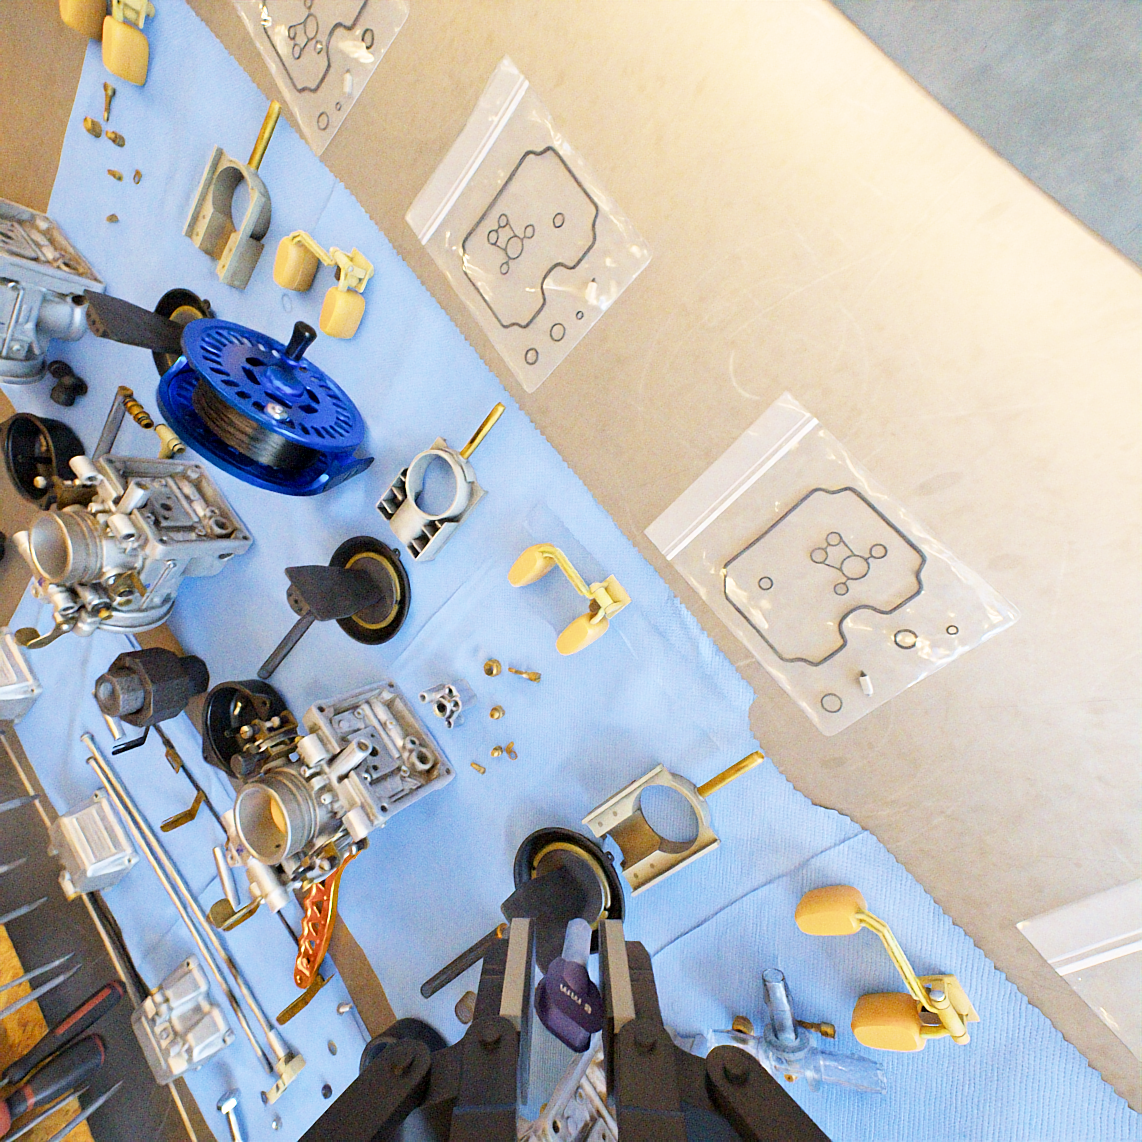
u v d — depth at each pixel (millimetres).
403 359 395
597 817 354
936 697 281
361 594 405
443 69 358
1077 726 261
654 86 307
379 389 407
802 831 315
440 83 360
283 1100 543
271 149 424
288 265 402
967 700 276
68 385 543
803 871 317
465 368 375
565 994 172
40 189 544
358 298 394
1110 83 913
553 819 386
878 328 275
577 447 347
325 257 385
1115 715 255
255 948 543
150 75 465
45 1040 556
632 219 318
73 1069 550
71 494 443
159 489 469
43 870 658
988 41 963
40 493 586
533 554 341
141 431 529
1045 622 261
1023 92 951
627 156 316
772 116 285
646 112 310
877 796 297
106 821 612
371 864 467
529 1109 421
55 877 660
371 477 421
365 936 478
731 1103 136
